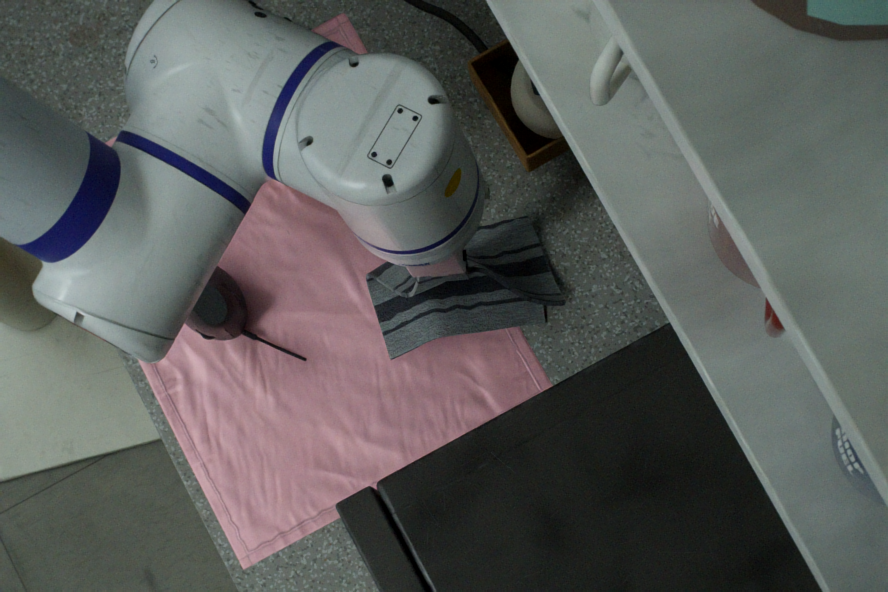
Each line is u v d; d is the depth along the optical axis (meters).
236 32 1.208
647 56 0.715
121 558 2.468
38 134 1.132
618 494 1.243
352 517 1.255
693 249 1.025
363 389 1.560
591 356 1.552
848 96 0.706
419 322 1.543
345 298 1.575
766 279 0.698
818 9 0.677
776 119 0.707
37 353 2.512
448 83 1.602
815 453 1.000
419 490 1.253
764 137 0.706
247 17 1.219
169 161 1.193
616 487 1.244
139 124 1.210
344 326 1.571
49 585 2.468
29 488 2.493
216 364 1.573
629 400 1.253
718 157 0.706
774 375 1.009
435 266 1.367
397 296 1.561
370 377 1.561
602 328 1.556
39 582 2.470
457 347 1.561
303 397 1.563
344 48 1.219
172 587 2.456
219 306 1.510
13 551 2.480
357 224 1.226
